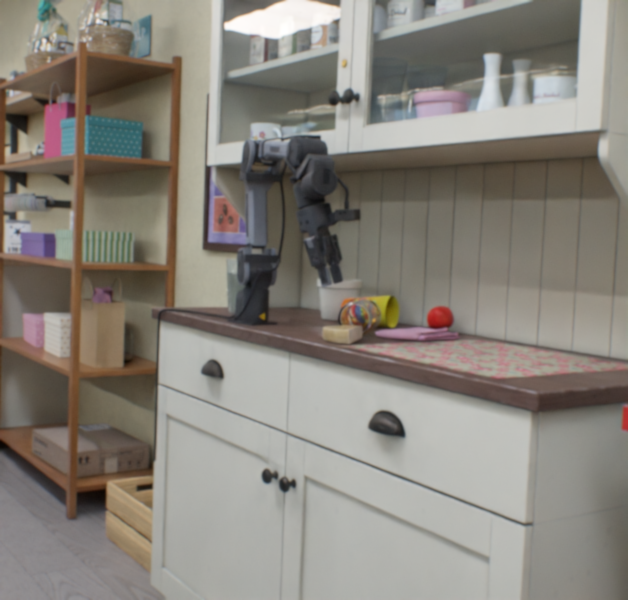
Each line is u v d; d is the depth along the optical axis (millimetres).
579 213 1856
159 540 2511
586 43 1444
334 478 1805
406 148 1843
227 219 3139
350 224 2519
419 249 2274
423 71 2262
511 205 2012
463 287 2141
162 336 2490
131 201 3887
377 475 1688
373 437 1698
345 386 1772
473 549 1476
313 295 2674
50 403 4467
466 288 2133
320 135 1923
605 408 1463
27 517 3363
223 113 2547
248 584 2111
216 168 2548
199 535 2323
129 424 3912
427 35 1878
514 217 2005
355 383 1745
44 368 4437
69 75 3702
